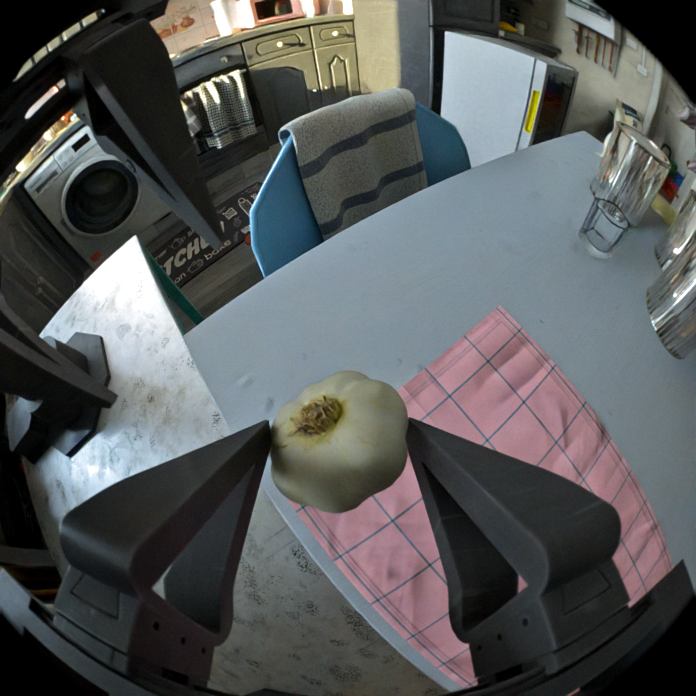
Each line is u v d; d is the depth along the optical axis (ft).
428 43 2.760
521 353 0.757
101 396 0.193
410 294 0.869
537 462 0.634
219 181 4.996
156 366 1.193
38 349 0.169
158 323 1.287
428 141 1.242
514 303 0.826
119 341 1.277
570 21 1.909
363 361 0.799
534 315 0.804
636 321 0.751
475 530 0.228
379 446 0.266
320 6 3.151
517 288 0.847
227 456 0.237
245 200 4.875
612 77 2.513
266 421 0.337
